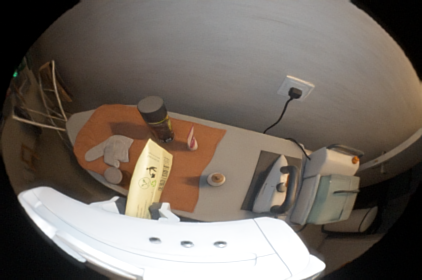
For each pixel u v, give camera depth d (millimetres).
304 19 155
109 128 518
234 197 429
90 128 510
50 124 1410
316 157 471
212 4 178
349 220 648
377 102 257
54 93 579
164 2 166
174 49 354
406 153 183
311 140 627
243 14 199
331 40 179
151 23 251
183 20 242
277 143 535
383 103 239
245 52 320
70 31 162
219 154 501
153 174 121
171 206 397
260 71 370
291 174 355
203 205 409
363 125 389
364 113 337
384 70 133
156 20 240
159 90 573
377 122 328
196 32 282
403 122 199
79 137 482
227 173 470
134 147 489
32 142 1010
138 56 396
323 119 466
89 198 1022
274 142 536
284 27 205
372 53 120
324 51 224
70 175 1106
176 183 440
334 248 467
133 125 533
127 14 194
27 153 804
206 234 60
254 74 388
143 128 529
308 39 213
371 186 1209
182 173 459
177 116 566
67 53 332
